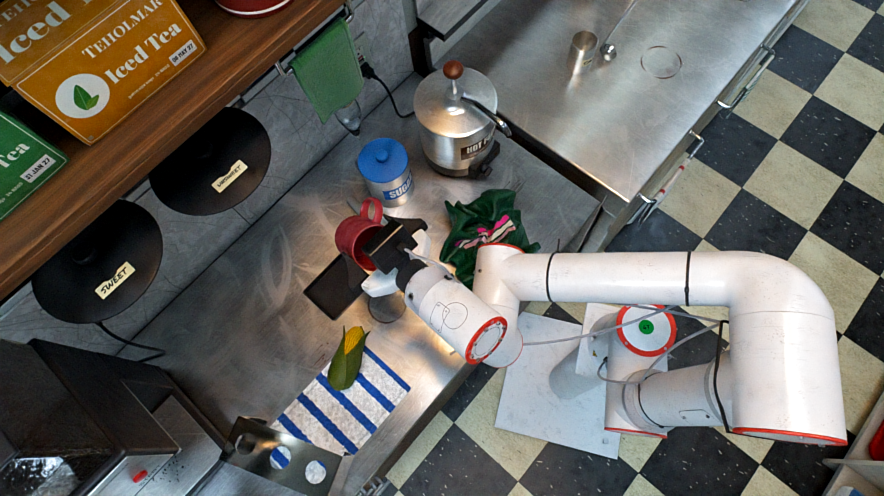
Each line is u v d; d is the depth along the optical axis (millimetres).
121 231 830
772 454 1891
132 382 1005
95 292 797
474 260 1244
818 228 2178
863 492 1723
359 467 1104
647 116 1367
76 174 675
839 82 2417
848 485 1733
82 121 656
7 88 698
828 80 2423
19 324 948
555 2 1512
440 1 1320
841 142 2310
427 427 1978
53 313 795
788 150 2308
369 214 1276
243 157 868
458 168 1277
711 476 1875
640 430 979
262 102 1075
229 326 1223
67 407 770
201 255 1231
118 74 654
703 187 2266
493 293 826
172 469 1080
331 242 1285
